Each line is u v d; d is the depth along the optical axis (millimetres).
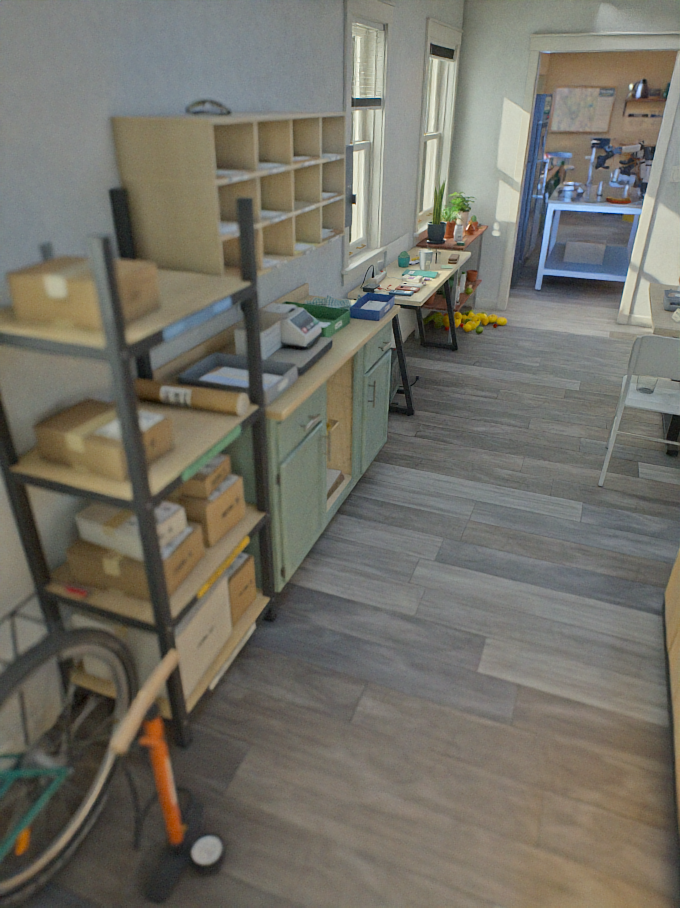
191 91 2107
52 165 1643
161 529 1795
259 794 1838
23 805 1805
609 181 11025
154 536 1587
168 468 1657
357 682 2191
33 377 1714
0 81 1464
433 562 2757
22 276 1422
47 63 1572
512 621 2452
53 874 1612
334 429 3027
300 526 2478
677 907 1590
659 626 2434
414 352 5004
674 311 3449
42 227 1650
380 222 4093
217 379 2229
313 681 2194
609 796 1841
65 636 1524
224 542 2045
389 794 1842
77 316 1428
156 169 1816
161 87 1969
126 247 1906
